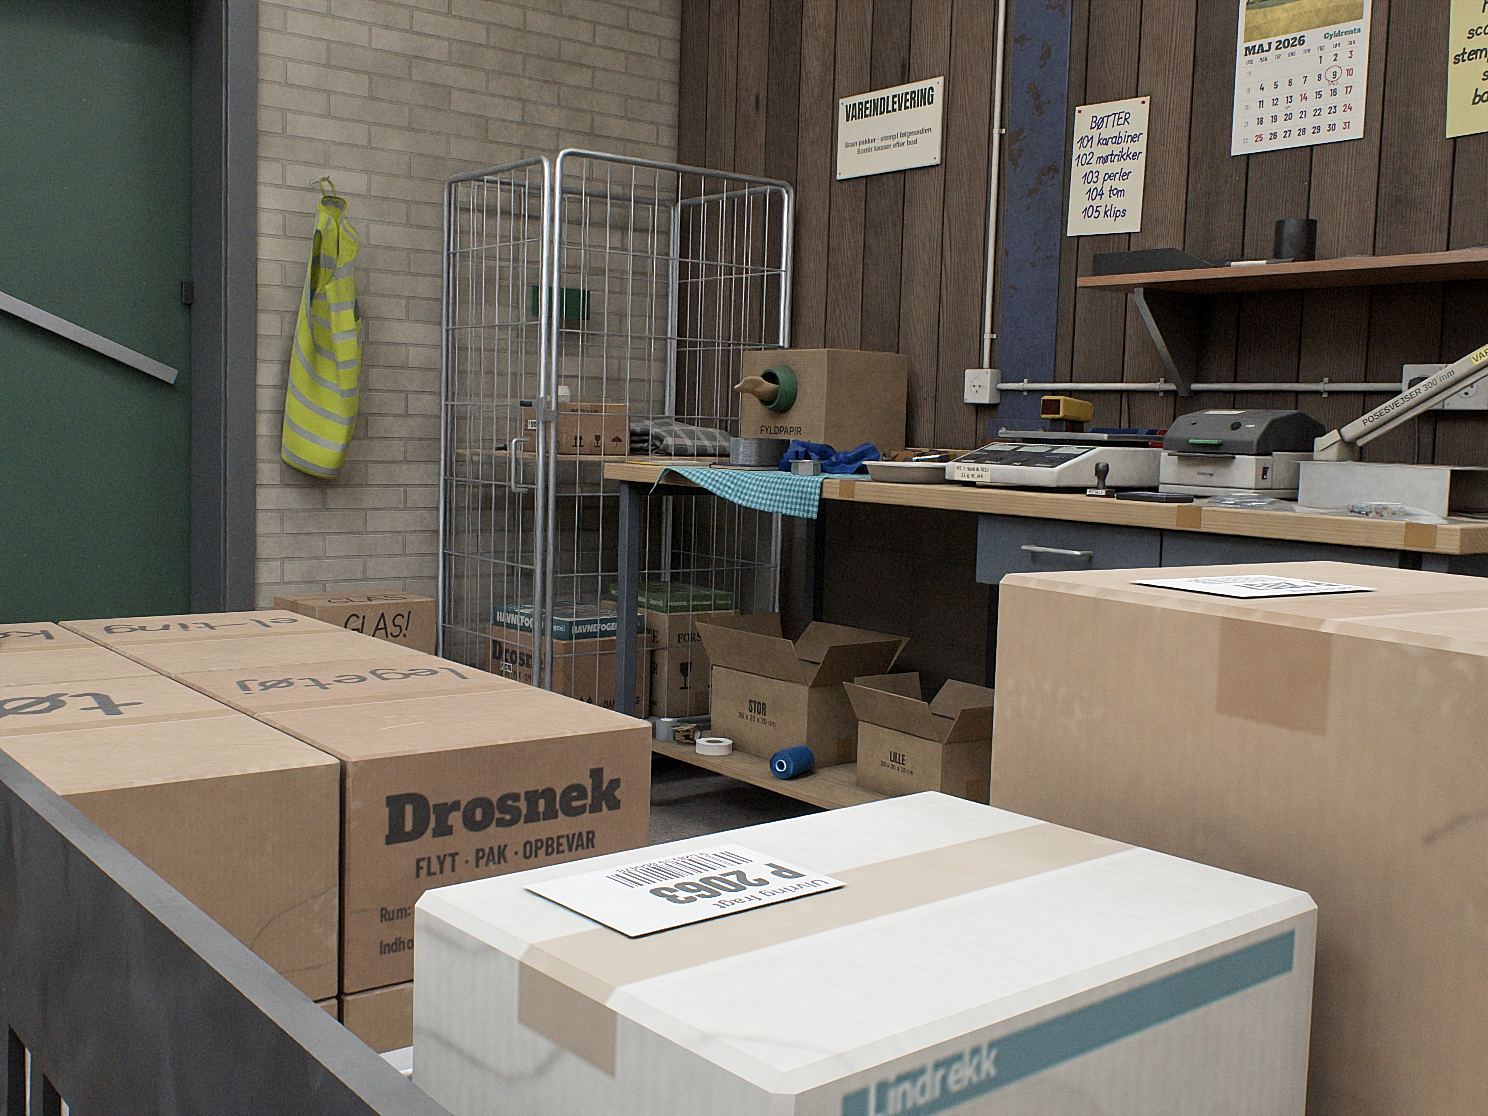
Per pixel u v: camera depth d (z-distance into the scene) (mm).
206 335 4116
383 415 4316
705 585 4791
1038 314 3683
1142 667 616
